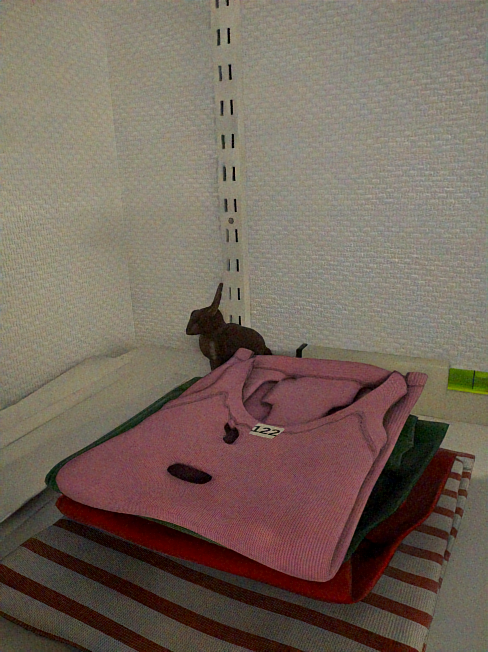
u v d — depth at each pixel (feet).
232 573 0.747
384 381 1.092
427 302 1.588
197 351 1.997
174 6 1.720
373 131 1.530
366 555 0.781
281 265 1.788
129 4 1.796
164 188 1.931
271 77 1.630
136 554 0.848
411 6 1.399
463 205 1.469
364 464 0.738
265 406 1.040
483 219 1.454
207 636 0.697
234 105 1.668
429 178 1.492
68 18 1.724
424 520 0.831
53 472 0.870
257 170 1.736
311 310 1.780
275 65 1.614
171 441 0.832
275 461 0.781
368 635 0.672
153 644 0.691
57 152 1.740
